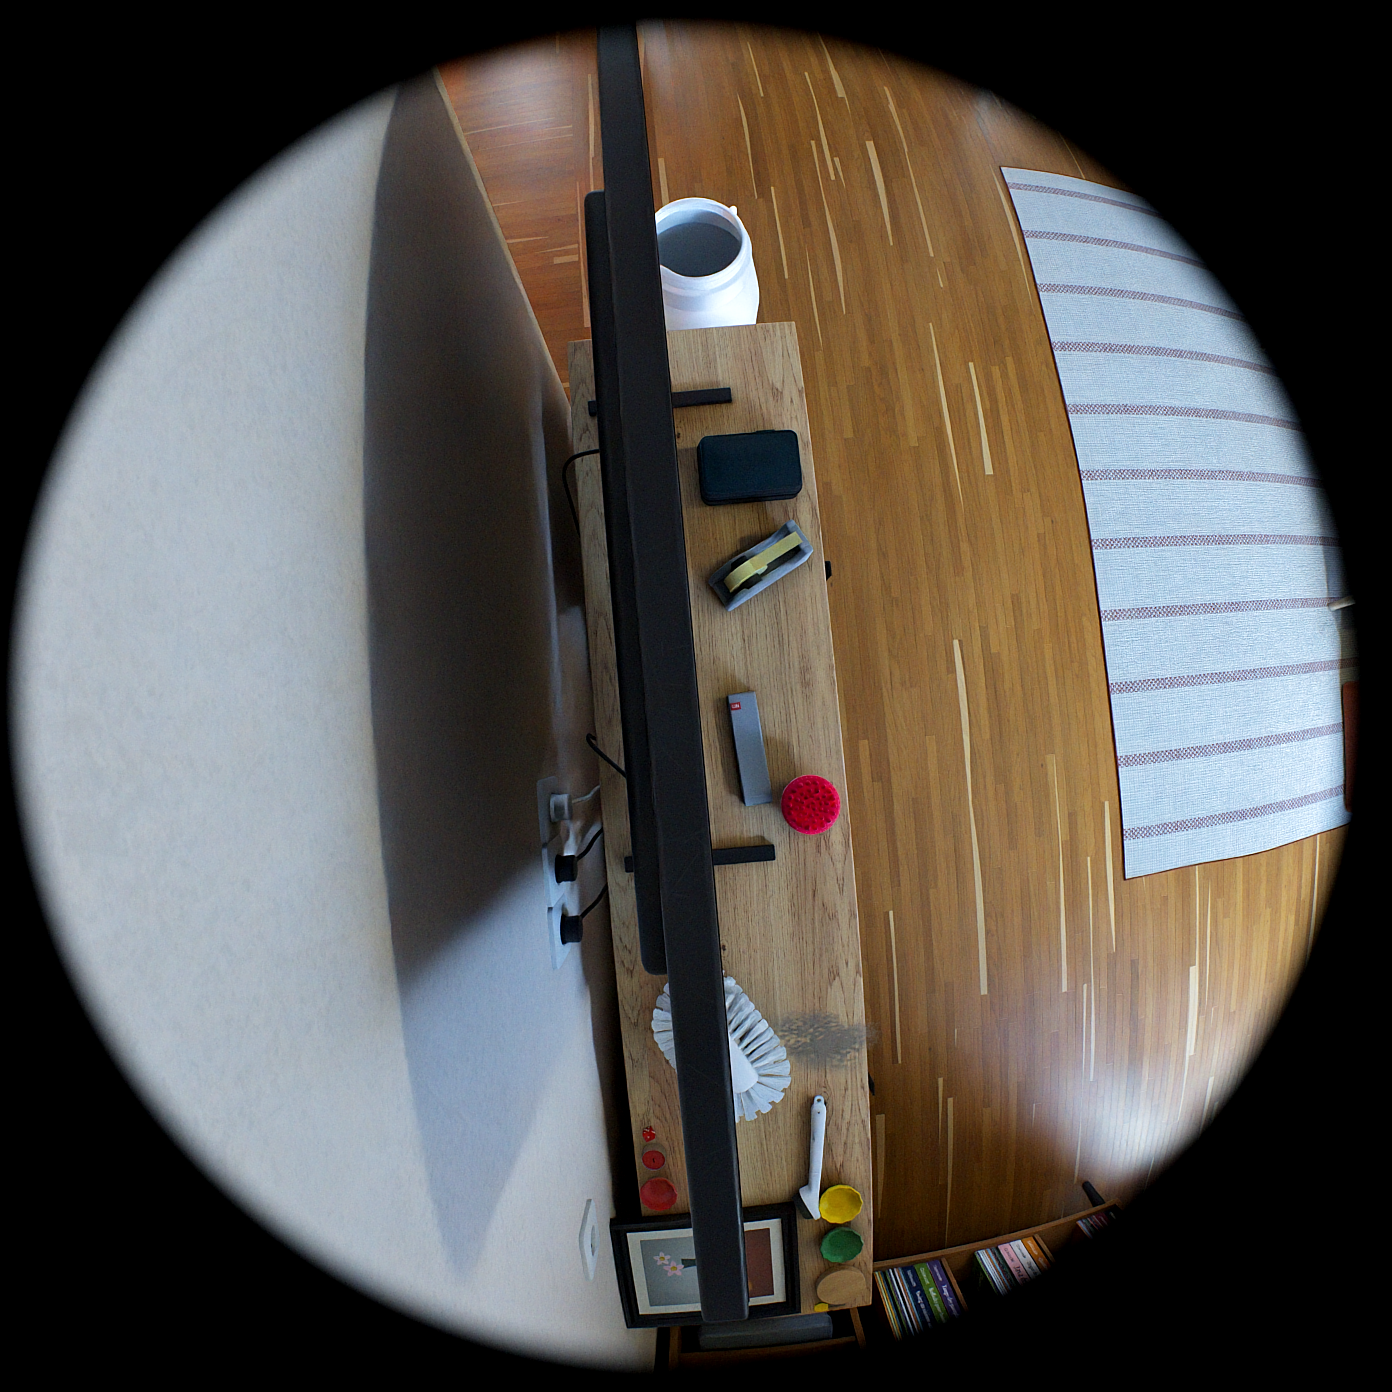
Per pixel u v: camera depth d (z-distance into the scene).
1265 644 1.425
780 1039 0.877
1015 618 1.446
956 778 1.432
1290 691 1.417
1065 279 1.481
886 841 1.428
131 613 0.192
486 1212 0.427
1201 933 1.399
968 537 1.458
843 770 0.893
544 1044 0.651
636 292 0.290
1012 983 1.406
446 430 0.524
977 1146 1.387
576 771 0.980
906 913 1.420
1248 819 1.405
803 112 1.524
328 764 0.314
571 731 0.968
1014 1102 1.391
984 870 1.420
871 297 1.491
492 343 0.682
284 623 0.285
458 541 0.539
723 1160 0.270
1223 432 1.453
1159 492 1.449
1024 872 1.418
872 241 1.499
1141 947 1.402
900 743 1.438
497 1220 0.444
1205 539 1.441
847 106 1.523
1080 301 1.477
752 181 1.514
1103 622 1.438
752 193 1.512
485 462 0.634
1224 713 1.419
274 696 0.274
